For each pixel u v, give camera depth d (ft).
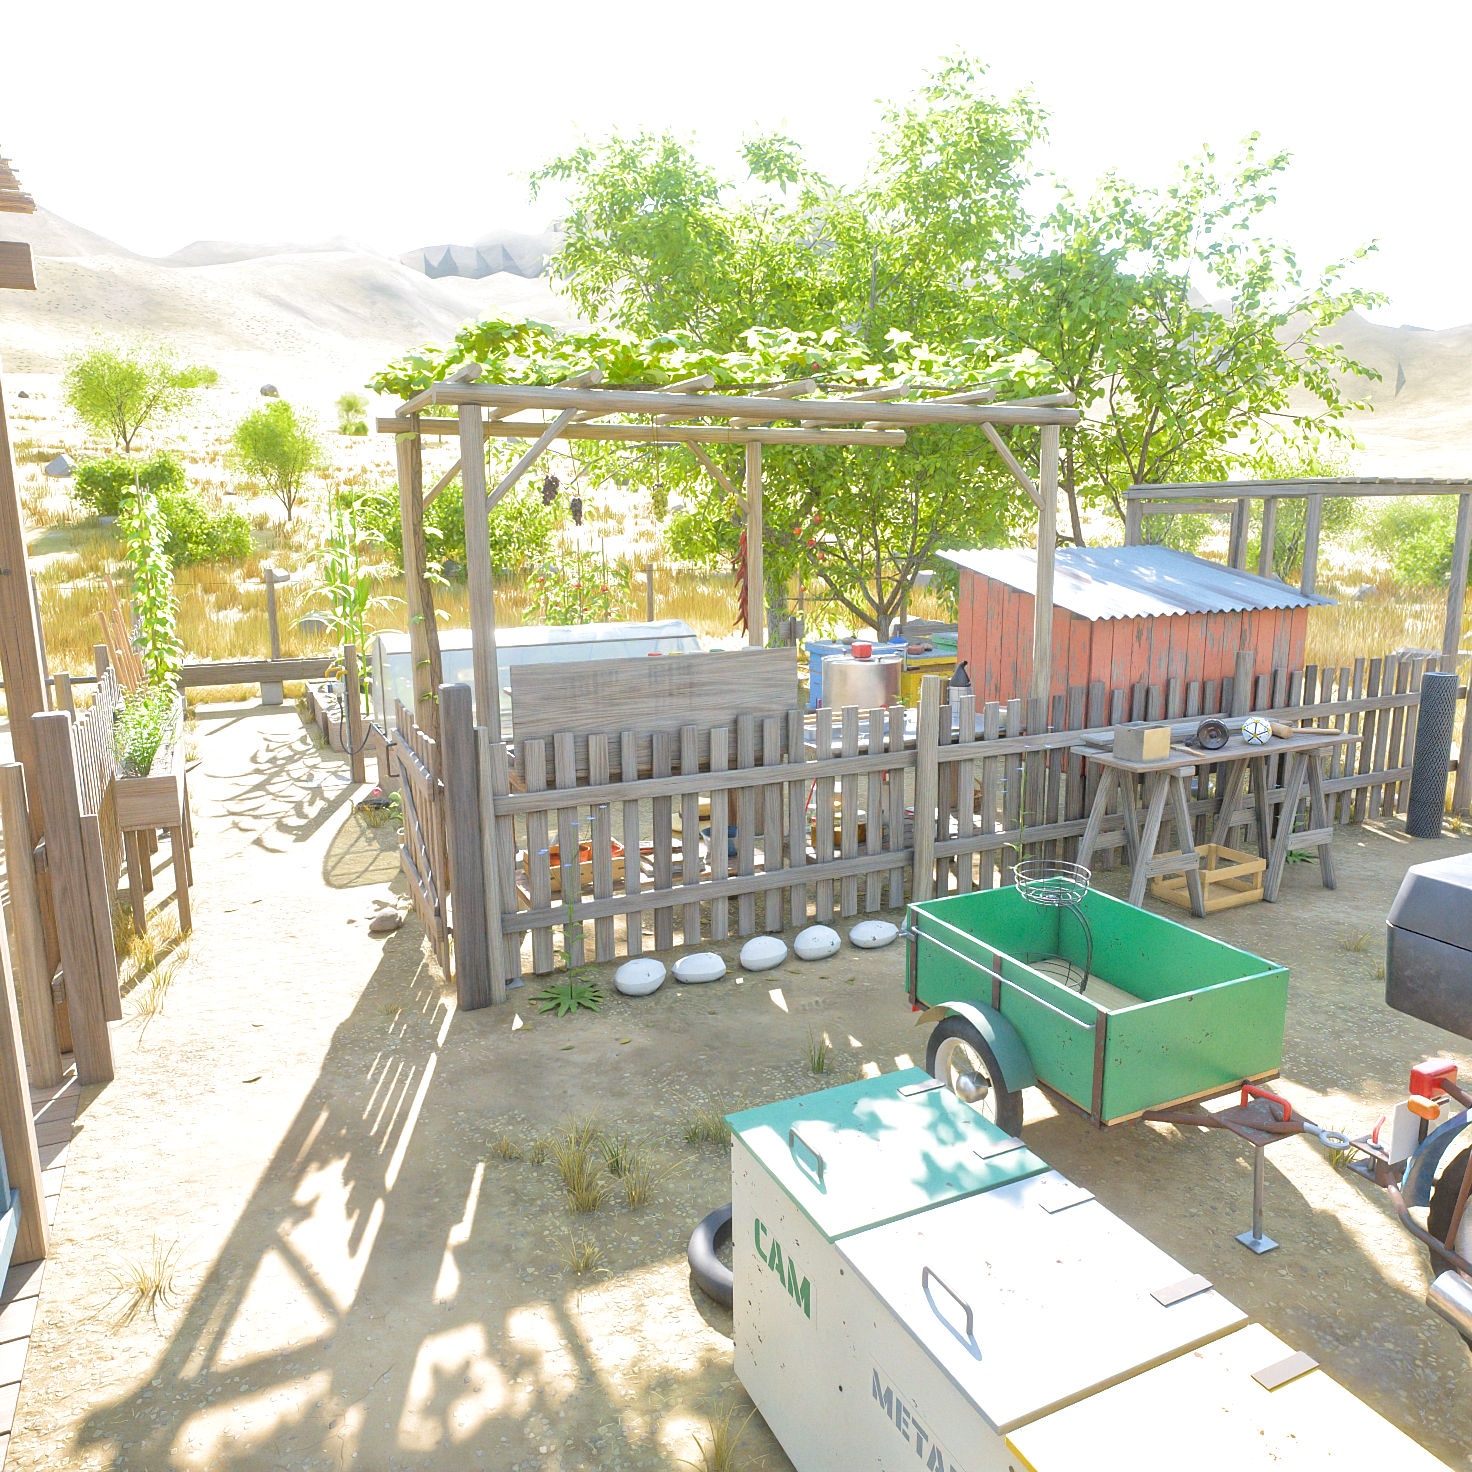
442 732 12.851
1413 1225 7.361
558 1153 10.362
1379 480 19.361
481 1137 10.642
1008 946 11.990
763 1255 6.922
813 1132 6.943
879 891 16.234
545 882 13.963
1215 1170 9.995
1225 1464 4.491
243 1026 13.035
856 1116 7.124
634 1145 10.482
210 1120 10.991
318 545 92.840
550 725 13.765
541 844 13.854
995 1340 5.178
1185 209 25.206
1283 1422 4.696
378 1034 12.799
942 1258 5.753
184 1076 11.870
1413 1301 8.313
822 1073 11.805
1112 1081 8.937
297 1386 7.598
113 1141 10.634
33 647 11.602
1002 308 28.631
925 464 29.138
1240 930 15.738
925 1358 5.294
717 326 39.607
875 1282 5.578
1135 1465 4.490
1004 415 15.915
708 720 14.693
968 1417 5.006
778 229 42.284
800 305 39.362
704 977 14.065
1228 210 23.690
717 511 42.949
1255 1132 8.644
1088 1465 4.492
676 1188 9.803
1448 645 21.370
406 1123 10.902
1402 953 6.998
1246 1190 9.695
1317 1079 11.582
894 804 16.082
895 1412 5.601
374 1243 9.095
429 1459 6.997
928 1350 5.137
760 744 15.094
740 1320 7.372
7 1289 8.571
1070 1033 9.272
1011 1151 6.715
